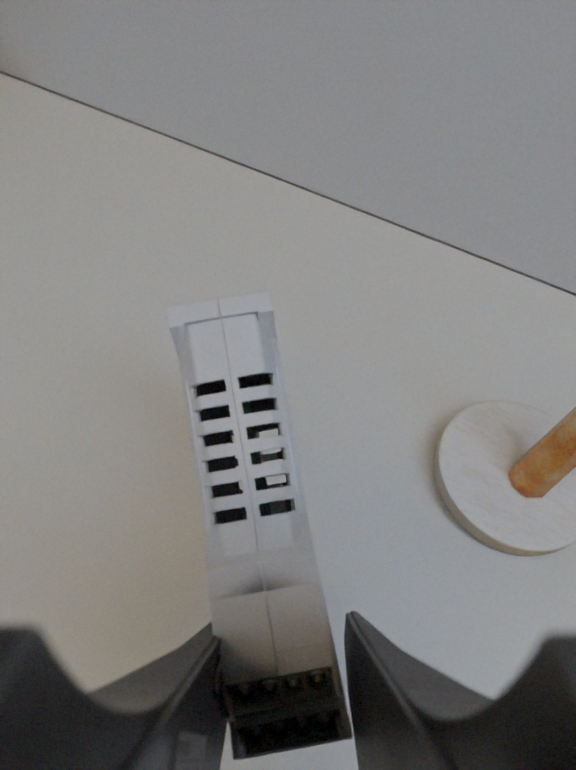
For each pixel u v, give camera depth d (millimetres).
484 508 268
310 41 327
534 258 371
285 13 321
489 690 243
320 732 125
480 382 330
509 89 302
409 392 322
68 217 368
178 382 310
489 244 377
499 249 377
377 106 339
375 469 294
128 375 309
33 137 407
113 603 247
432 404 319
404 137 347
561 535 264
